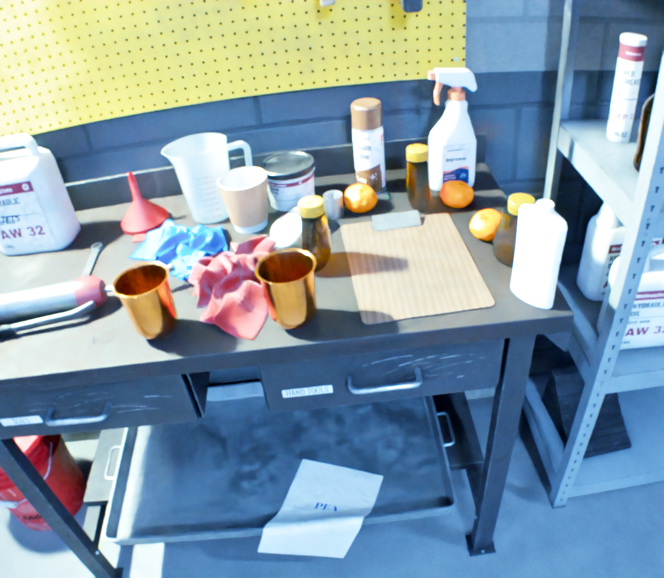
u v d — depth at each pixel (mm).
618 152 1158
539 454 1786
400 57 1166
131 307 884
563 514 1623
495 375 1060
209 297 990
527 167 1393
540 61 1208
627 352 1319
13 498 1531
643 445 1654
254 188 1111
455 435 1613
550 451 1671
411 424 1650
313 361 995
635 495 1642
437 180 1237
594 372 1266
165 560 1601
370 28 1118
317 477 1538
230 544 1632
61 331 998
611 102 1282
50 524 1309
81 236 1248
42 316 1037
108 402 1015
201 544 1636
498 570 1516
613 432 1660
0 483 1458
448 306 964
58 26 1035
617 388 1298
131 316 903
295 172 1170
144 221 1215
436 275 1030
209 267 1010
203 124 1249
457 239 1111
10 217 1142
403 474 1528
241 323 969
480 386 1077
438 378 1052
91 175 1299
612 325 1153
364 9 1090
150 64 1121
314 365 1002
